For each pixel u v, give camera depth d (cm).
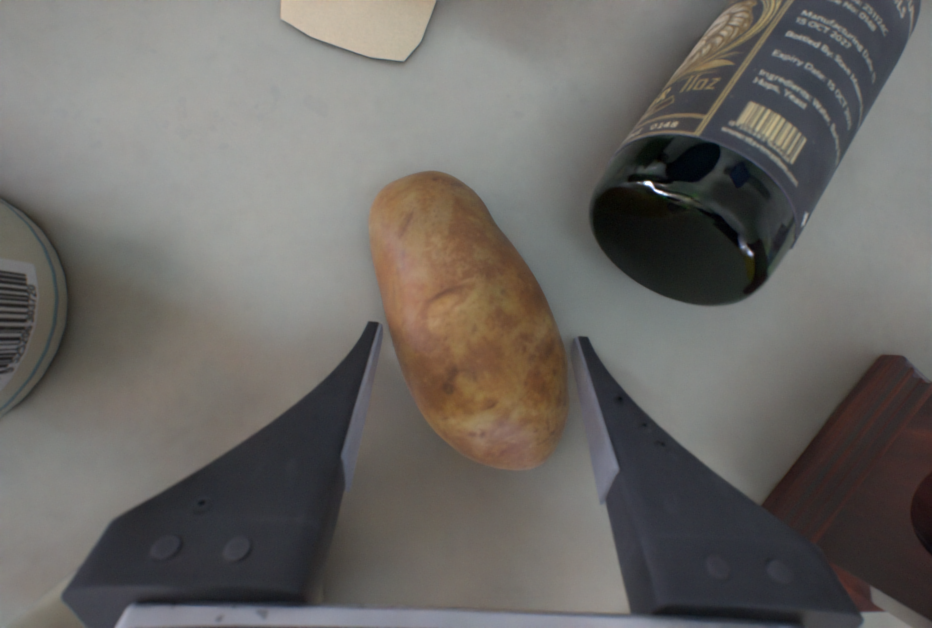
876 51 14.5
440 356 13.1
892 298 20.6
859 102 14.2
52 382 17.2
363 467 17.8
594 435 12.7
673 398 19.2
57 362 17.2
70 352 17.3
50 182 17.9
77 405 17.1
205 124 18.7
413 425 18.1
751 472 19.2
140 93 18.6
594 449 12.6
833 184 21.0
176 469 17.2
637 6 21.1
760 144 12.5
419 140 19.5
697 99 13.7
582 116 20.2
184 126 18.6
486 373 13.1
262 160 18.8
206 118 18.8
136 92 18.6
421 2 19.8
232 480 9.8
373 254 15.4
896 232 21.0
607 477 11.5
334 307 18.4
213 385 17.6
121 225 18.0
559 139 20.0
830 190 20.9
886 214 21.1
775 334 19.9
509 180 19.6
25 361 15.9
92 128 18.3
